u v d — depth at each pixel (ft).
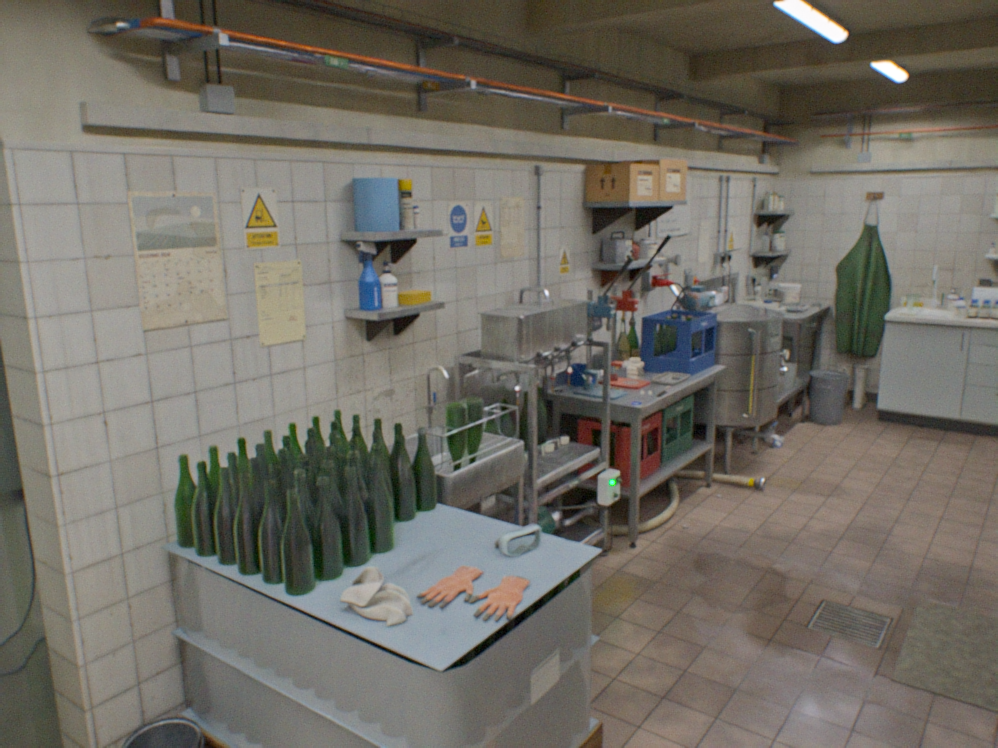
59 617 7.809
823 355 23.709
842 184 22.522
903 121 21.343
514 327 11.084
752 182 21.966
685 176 15.892
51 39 6.884
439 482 9.504
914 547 13.595
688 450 15.864
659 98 16.445
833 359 23.559
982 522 14.601
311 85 9.230
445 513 8.967
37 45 6.799
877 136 21.781
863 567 12.887
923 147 21.178
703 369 15.609
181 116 7.802
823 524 14.595
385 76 9.779
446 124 11.253
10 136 6.713
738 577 12.597
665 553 13.484
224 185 8.434
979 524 14.514
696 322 15.033
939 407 20.210
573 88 13.886
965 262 21.083
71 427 7.415
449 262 11.655
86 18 7.100
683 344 14.978
